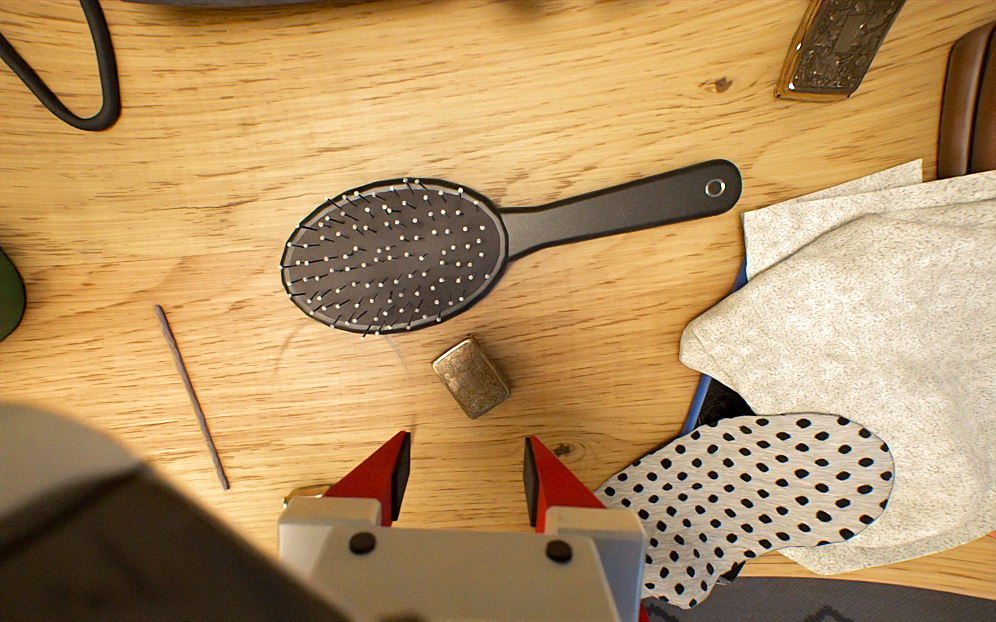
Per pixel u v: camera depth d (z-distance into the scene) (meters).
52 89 0.275
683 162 0.271
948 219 0.252
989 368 0.268
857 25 0.249
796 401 0.260
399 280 0.266
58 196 0.285
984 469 0.274
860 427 0.257
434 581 0.111
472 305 0.275
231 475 0.312
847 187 0.269
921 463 0.261
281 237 0.285
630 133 0.270
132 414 0.306
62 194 0.284
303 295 0.273
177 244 0.287
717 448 0.287
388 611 0.103
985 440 0.279
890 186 0.269
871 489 0.269
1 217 0.288
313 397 0.301
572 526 0.137
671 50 0.262
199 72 0.271
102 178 0.282
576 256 0.282
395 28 0.264
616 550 0.136
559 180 0.275
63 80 0.274
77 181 0.283
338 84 0.269
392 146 0.274
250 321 0.294
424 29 0.264
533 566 0.117
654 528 0.298
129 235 0.287
